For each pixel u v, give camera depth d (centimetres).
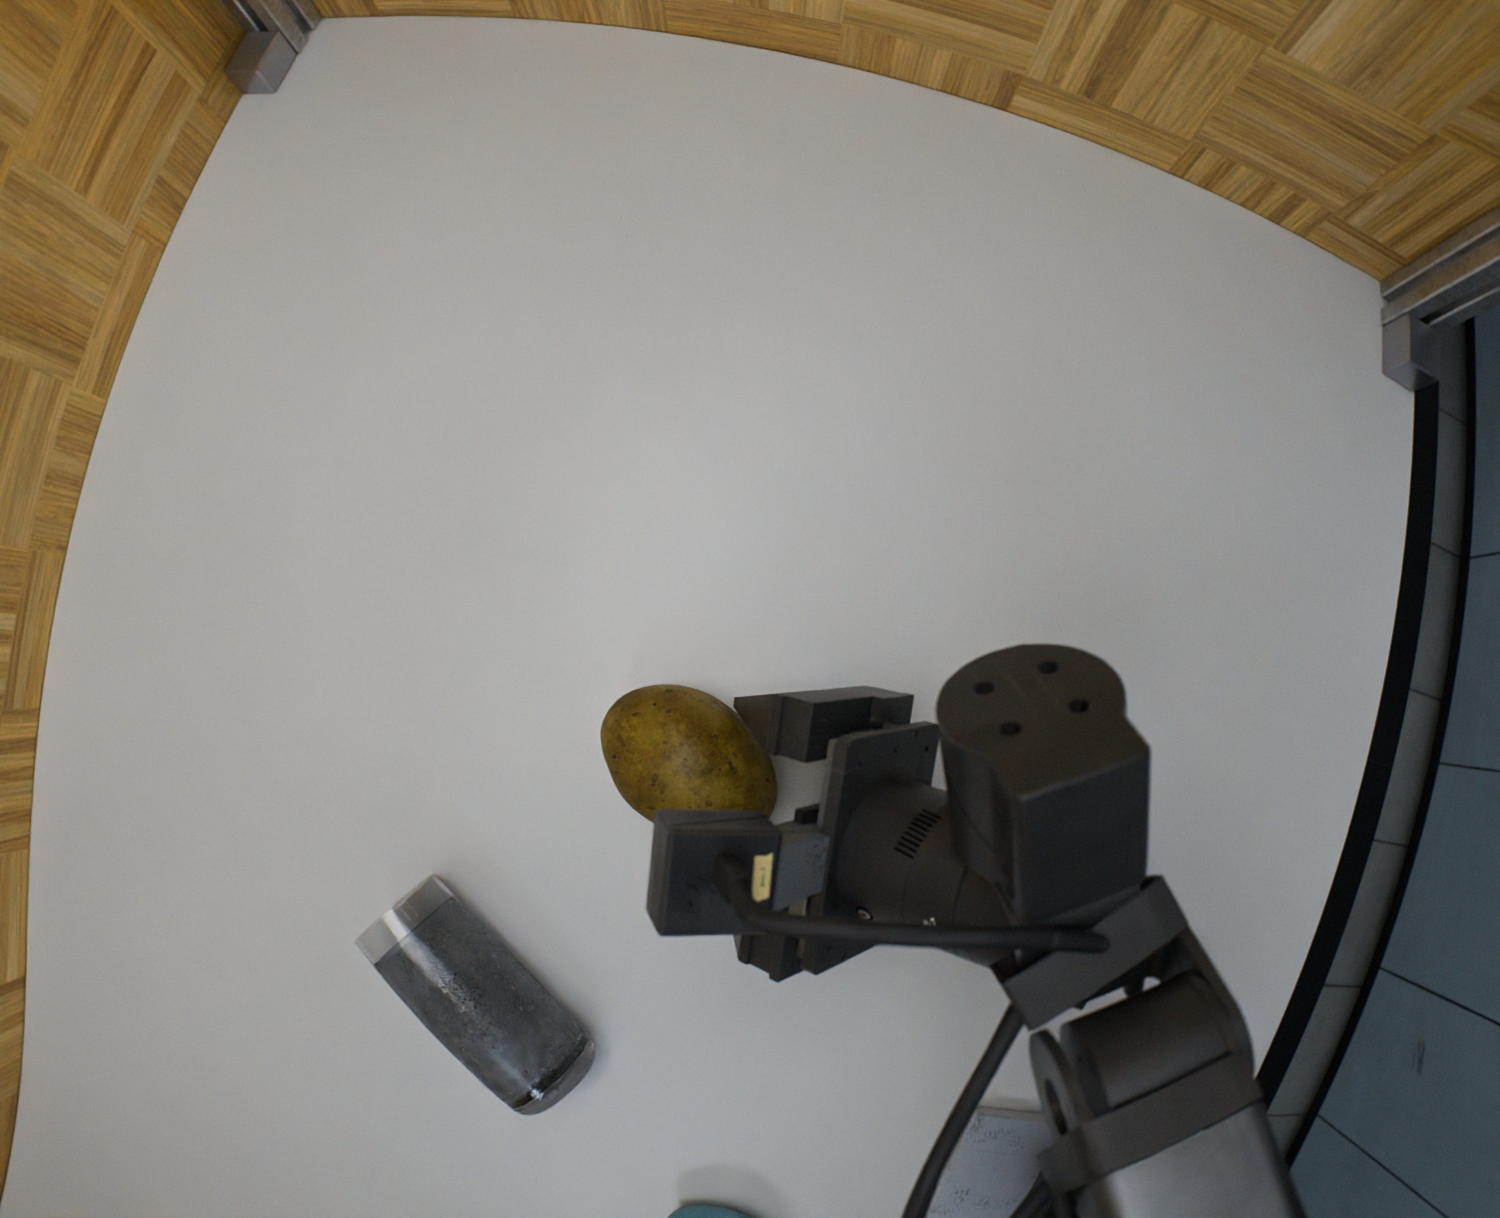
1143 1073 21.7
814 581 48.5
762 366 49.0
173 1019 47.6
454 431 48.9
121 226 43.9
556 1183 47.3
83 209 39.7
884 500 48.7
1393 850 135.0
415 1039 47.6
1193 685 48.3
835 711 35.9
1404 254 44.6
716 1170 47.3
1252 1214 17.3
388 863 48.1
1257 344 49.0
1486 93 29.8
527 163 49.5
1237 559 48.5
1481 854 105.8
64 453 46.0
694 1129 47.4
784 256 49.2
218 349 49.2
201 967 47.8
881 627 48.4
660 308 49.1
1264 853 47.9
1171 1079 21.4
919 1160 47.3
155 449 49.0
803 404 48.9
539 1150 47.4
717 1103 47.5
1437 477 137.5
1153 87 41.5
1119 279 49.1
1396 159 36.6
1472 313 41.4
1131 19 36.3
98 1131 47.2
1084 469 48.7
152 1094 47.4
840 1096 47.5
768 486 48.7
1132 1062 22.0
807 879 33.0
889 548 48.6
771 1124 47.4
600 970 47.8
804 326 49.1
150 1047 47.5
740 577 48.6
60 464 45.9
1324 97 35.0
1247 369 48.9
